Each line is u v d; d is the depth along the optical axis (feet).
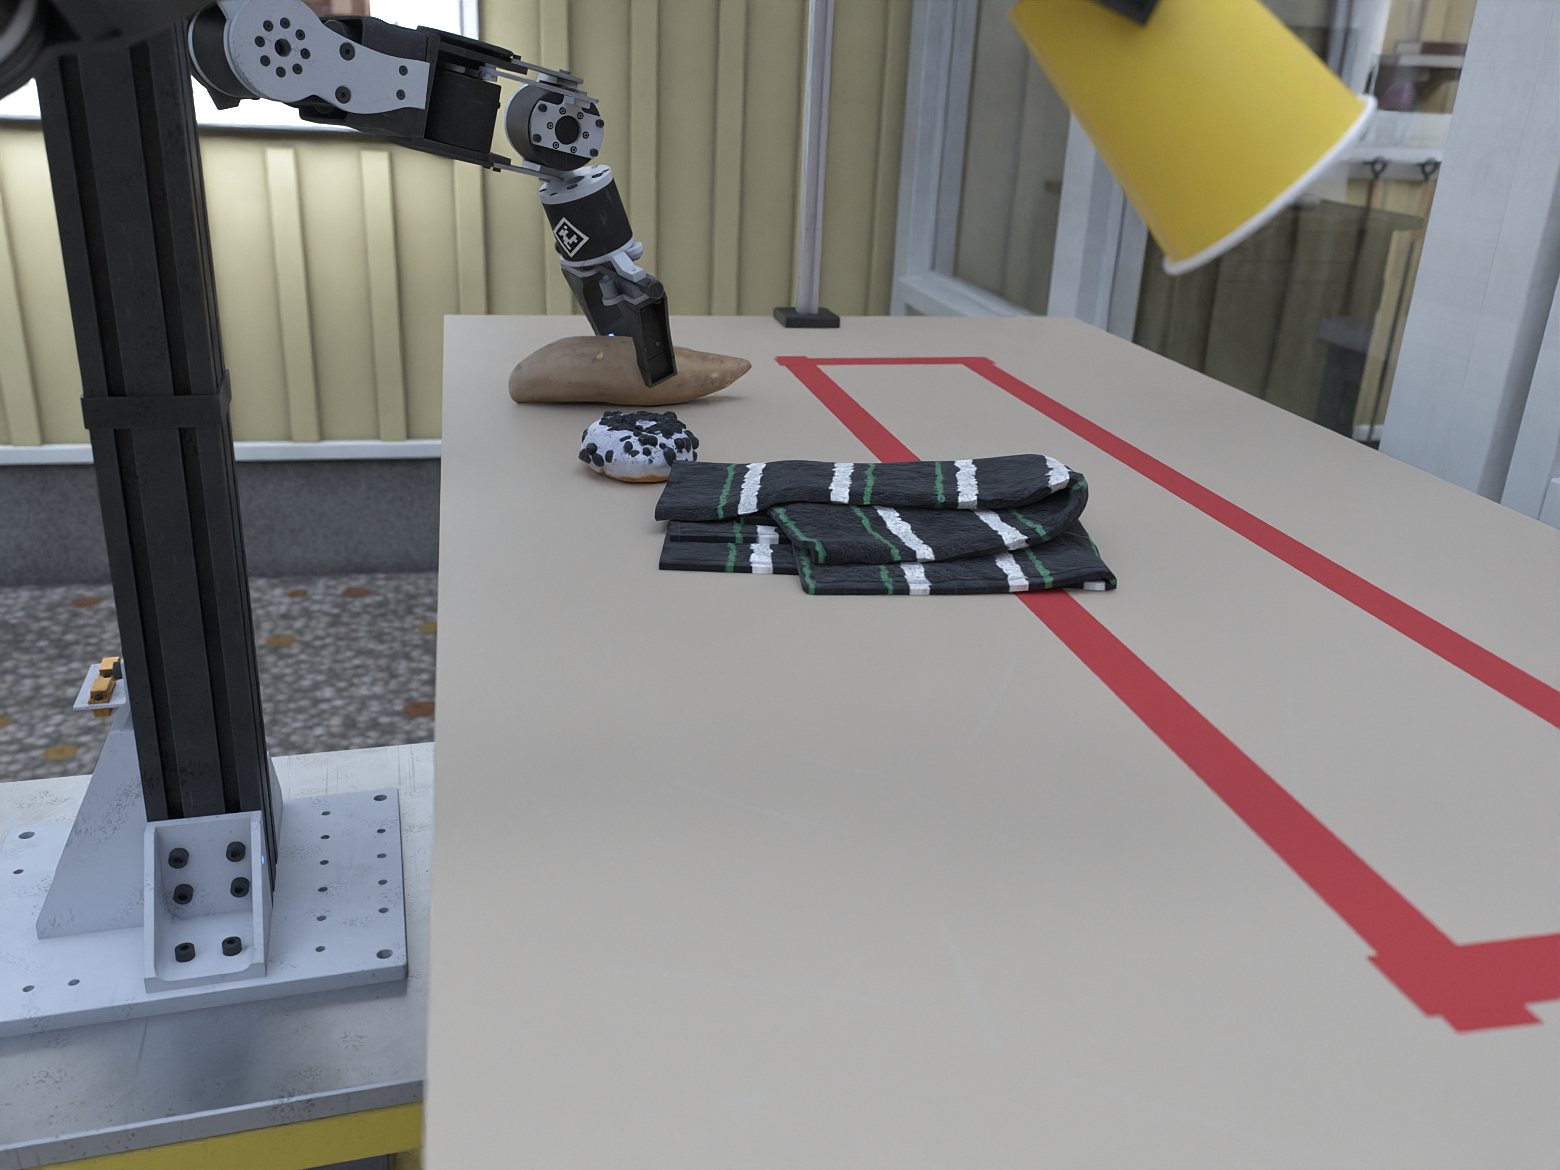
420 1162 3.454
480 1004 1.300
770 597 2.310
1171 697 2.007
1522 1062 1.291
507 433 3.212
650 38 7.685
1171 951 1.427
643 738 1.816
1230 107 1.311
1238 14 1.314
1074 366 4.227
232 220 7.616
